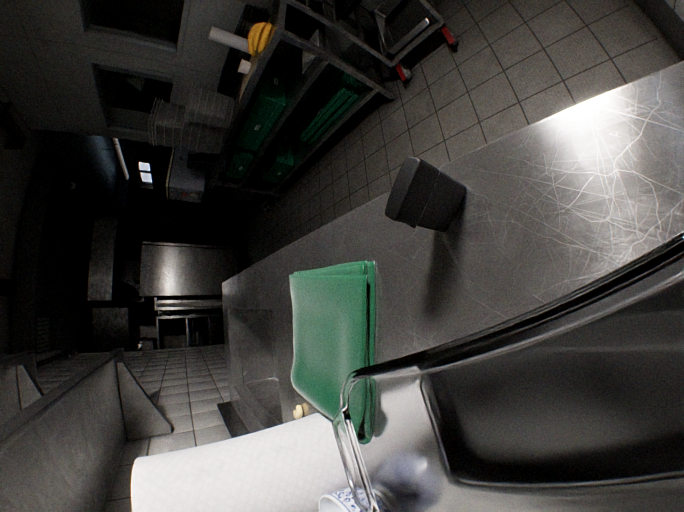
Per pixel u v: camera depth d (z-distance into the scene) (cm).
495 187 13.7
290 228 254.1
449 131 107.3
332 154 193.2
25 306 145.5
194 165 194.8
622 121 7.5
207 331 341.1
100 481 28.5
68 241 267.6
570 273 10.2
